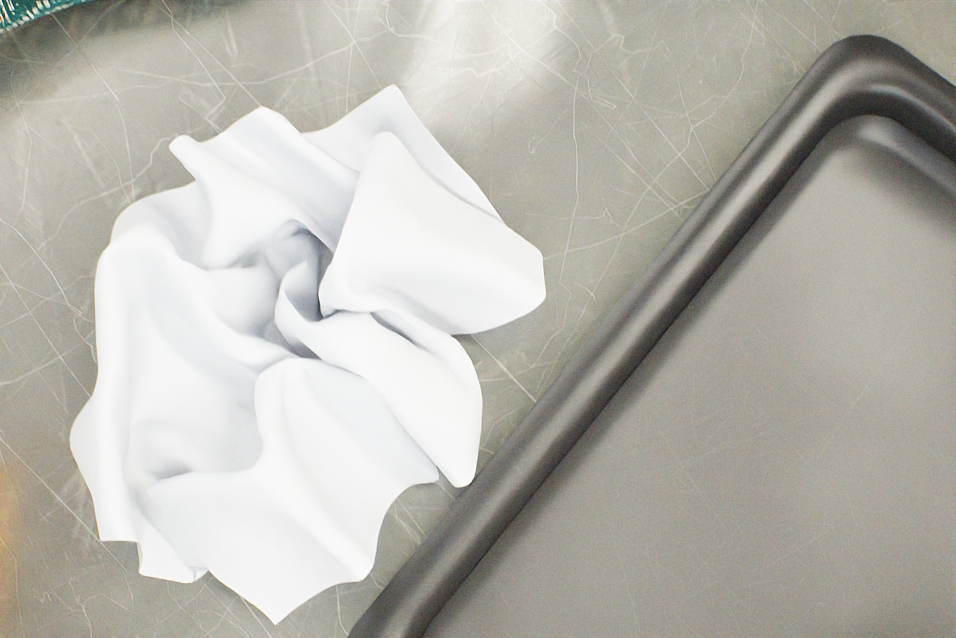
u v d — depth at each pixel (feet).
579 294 2.169
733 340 2.151
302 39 2.227
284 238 2.164
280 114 2.114
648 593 2.094
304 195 2.152
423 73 2.219
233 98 2.212
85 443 2.035
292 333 2.045
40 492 2.121
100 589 2.100
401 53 2.224
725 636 2.086
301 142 2.095
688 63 2.224
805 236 2.175
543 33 2.230
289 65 2.220
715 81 2.220
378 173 2.046
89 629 2.091
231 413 2.123
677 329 2.142
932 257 2.171
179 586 2.101
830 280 2.165
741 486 2.118
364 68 2.220
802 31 2.232
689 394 2.138
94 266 2.172
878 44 2.160
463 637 2.084
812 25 2.234
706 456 2.125
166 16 2.231
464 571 2.064
